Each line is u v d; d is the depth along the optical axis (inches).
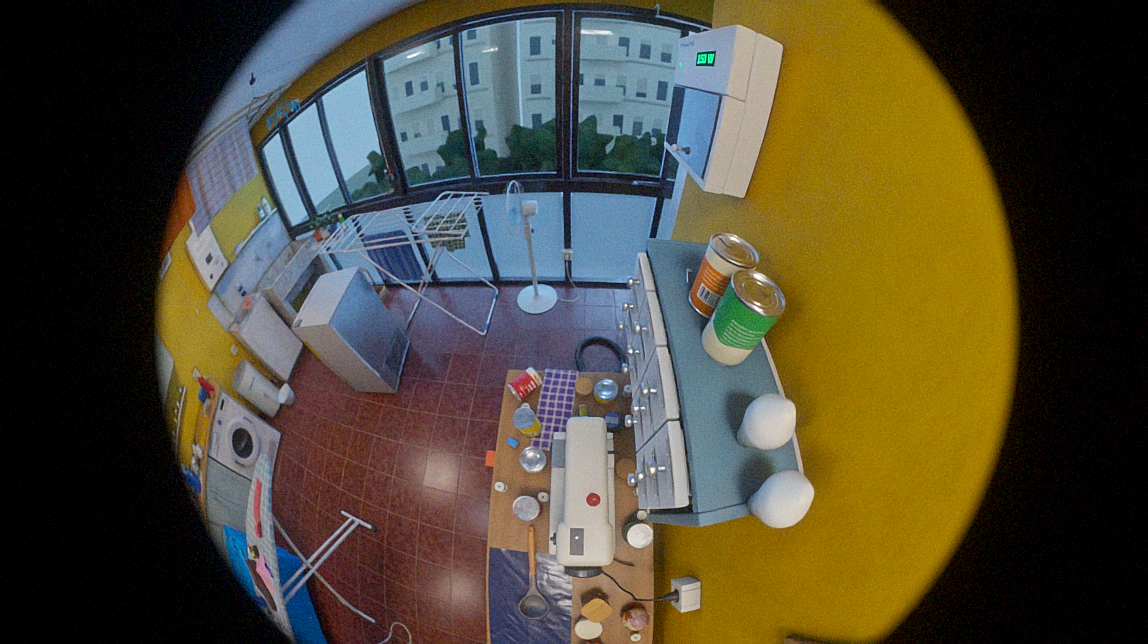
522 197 64.22
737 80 9.22
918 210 3.26
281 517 27.81
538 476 30.69
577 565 16.34
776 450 9.97
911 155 2.67
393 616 24.34
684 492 9.73
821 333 9.42
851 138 5.46
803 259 10.55
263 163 33.61
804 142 8.57
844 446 6.94
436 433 60.11
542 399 37.45
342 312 44.53
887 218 4.93
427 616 27.95
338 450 51.06
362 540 36.77
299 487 38.59
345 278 48.02
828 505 6.69
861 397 6.57
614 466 31.89
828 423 8.26
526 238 70.02
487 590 20.12
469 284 94.45
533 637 16.16
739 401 11.71
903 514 2.48
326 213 63.80
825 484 7.37
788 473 7.01
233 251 31.37
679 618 15.72
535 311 86.32
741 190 14.96
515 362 75.05
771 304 10.21
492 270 90.19
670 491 10.02
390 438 57.10
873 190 5.28
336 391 62.74
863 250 6.55
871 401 5.99
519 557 23.68
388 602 26.98
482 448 59.12
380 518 42.57
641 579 22.18
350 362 51.00
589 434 23.69
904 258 4.43
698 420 11.18
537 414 35.99
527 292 91.02
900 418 4.31
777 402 8.29
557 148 58.88
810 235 9.80
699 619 12.48
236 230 30.66
